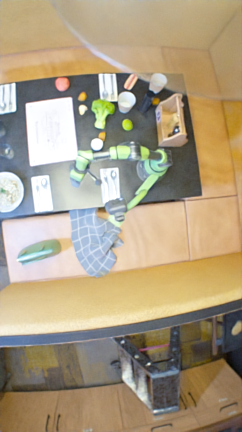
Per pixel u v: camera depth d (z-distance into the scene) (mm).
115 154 850
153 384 1352
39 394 1812
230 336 1376
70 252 1599
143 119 1369
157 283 1259
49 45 1519
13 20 1170
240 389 1617
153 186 1373
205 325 2202
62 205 1298
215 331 1367
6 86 1245
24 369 1938
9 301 1121
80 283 1410
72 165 944
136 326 917
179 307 958
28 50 1528
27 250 1408
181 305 964
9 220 1550
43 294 1225
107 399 1749
